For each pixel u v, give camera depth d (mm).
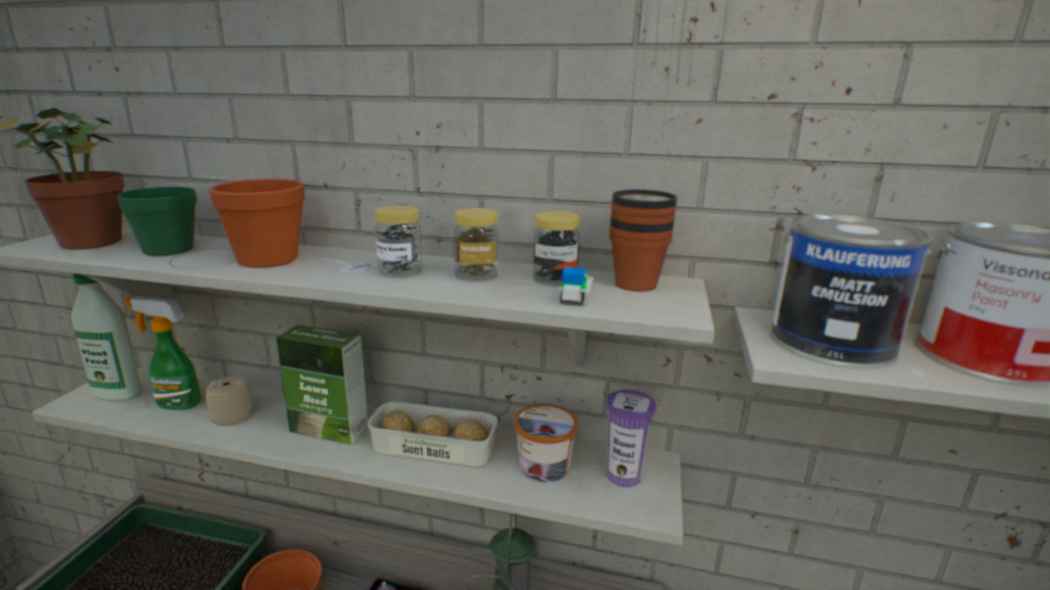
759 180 818
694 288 844
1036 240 667
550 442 881
